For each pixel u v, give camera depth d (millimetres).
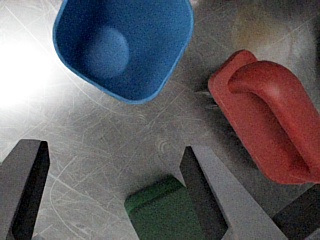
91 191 249
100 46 212
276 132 237
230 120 226
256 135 233
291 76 173
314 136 188
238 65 210
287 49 256
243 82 189
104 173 247
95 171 244
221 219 59
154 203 232
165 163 259
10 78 205
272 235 55
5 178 61
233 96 216
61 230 253
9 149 220
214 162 76
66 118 224
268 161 244
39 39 203
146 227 237
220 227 58
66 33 143
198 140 261
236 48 243
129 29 195
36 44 203
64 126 226
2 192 57
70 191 244
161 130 248
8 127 215
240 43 243
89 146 236
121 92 158
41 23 200
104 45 212
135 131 242
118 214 263
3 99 208
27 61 205
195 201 72
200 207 69
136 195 255
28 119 217
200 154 78
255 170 288
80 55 210
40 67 208
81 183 244
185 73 238
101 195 252
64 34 138
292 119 182
